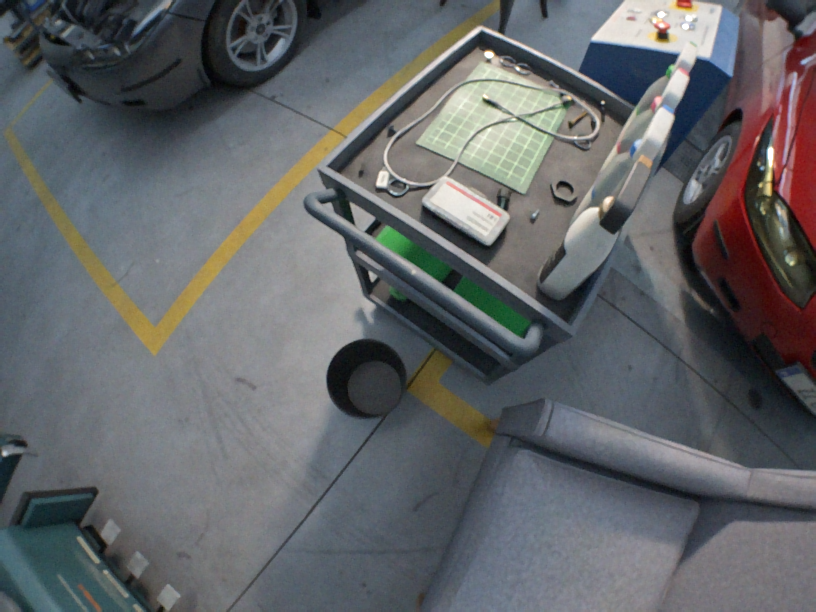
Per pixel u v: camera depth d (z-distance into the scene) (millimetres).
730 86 1470
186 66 1401
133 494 1288
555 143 694
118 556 1203
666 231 1558
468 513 959
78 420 1375
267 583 1197
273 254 1565
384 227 1004
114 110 1923
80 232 1657
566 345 1427
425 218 650
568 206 652
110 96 1384
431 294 535
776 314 913
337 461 1332
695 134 1611
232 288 1529
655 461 686
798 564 424
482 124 705
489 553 778
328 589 1193
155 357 1454
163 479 1310
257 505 1286
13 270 1621
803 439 1236
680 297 1463
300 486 1307
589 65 734
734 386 1343
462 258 590
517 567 749
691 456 687
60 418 1376
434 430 1356
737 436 1279
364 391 1398
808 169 748
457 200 629
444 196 632
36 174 1829
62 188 1763
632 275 1497
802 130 759
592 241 441
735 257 1006
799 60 792
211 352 1455
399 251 970
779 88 835
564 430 715
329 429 1365
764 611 433
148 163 1755
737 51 1538
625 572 724
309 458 1336
